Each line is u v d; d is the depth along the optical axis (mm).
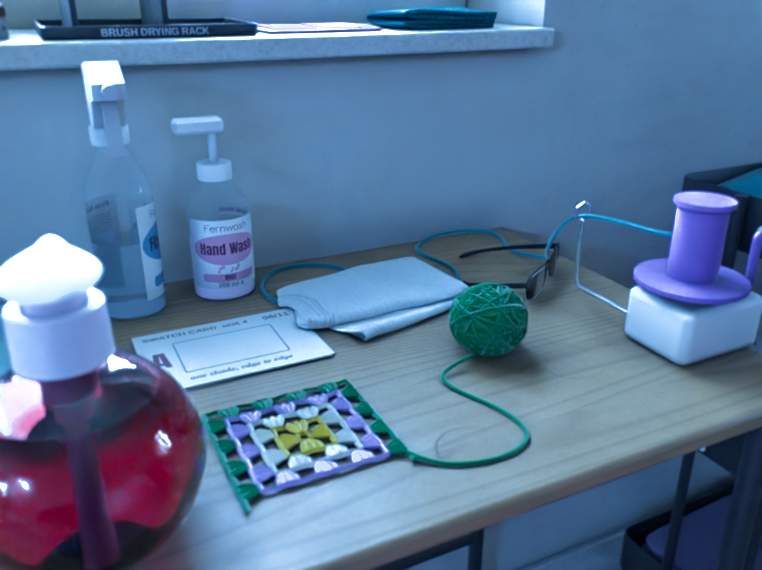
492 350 593
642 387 567
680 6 963
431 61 828
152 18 730
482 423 520
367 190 850
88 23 769
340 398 539
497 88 881
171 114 721
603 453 488
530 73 894
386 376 581
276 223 813
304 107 780
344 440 492
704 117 1056
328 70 777
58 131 681
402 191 872
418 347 627
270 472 460
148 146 722
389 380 575
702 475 1396
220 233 687
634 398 552
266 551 403
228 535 415
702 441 514
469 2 1007
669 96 1011
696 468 1378
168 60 679
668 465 1333
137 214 644
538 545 1242
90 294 369
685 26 979
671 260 599
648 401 548
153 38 686
